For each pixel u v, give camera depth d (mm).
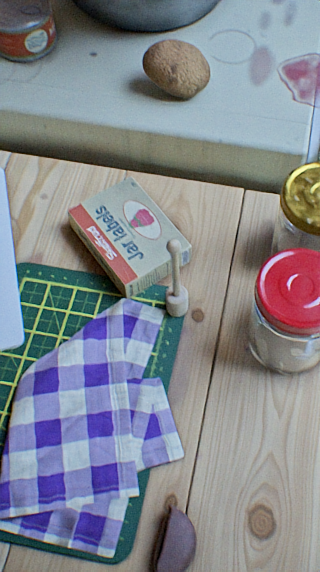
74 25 769
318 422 575
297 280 540
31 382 573
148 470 548
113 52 746
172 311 617
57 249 664
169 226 647
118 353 594
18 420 554
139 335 611
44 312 624
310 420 575
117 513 529
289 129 688
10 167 719
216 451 560
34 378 574
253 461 556
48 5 721
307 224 570
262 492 543
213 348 610
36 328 615
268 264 547
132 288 621
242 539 524
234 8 790
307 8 792
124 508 531
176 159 717
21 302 629
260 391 589
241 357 606
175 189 707
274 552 519
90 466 542
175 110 700
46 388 568
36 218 684
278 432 569
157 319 620
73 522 525
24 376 580
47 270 648
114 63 736
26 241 669
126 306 624
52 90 713
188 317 626
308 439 567
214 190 707
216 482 546
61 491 535
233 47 753
